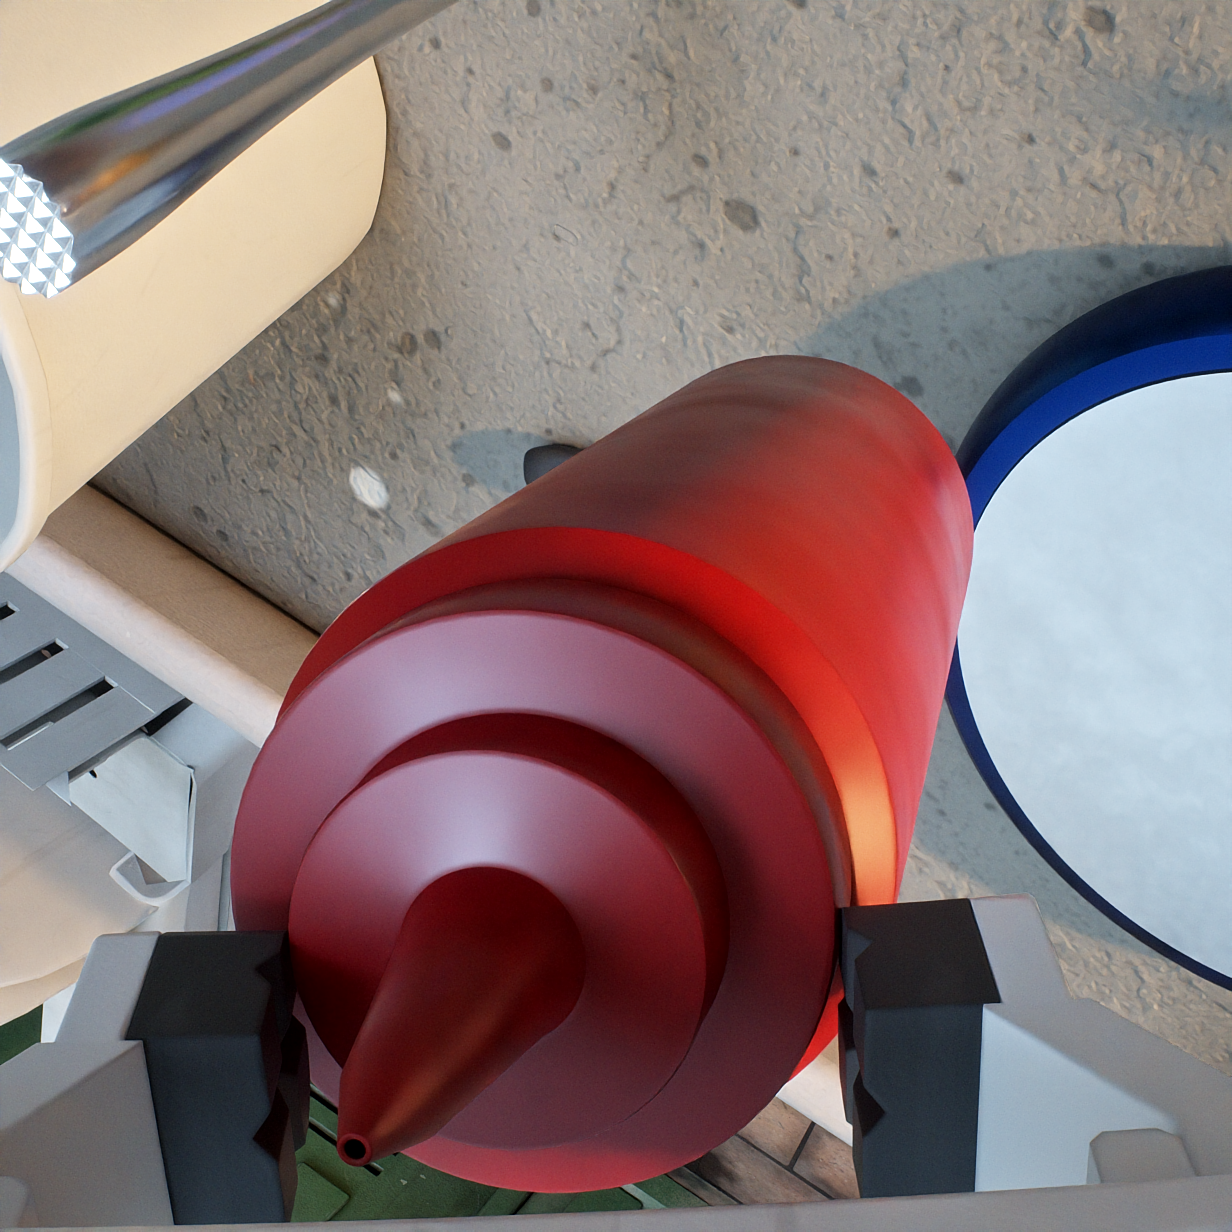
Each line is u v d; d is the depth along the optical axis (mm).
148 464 804
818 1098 678
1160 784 571
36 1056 145
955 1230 111
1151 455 514
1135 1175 126
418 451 713
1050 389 524
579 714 161
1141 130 500
